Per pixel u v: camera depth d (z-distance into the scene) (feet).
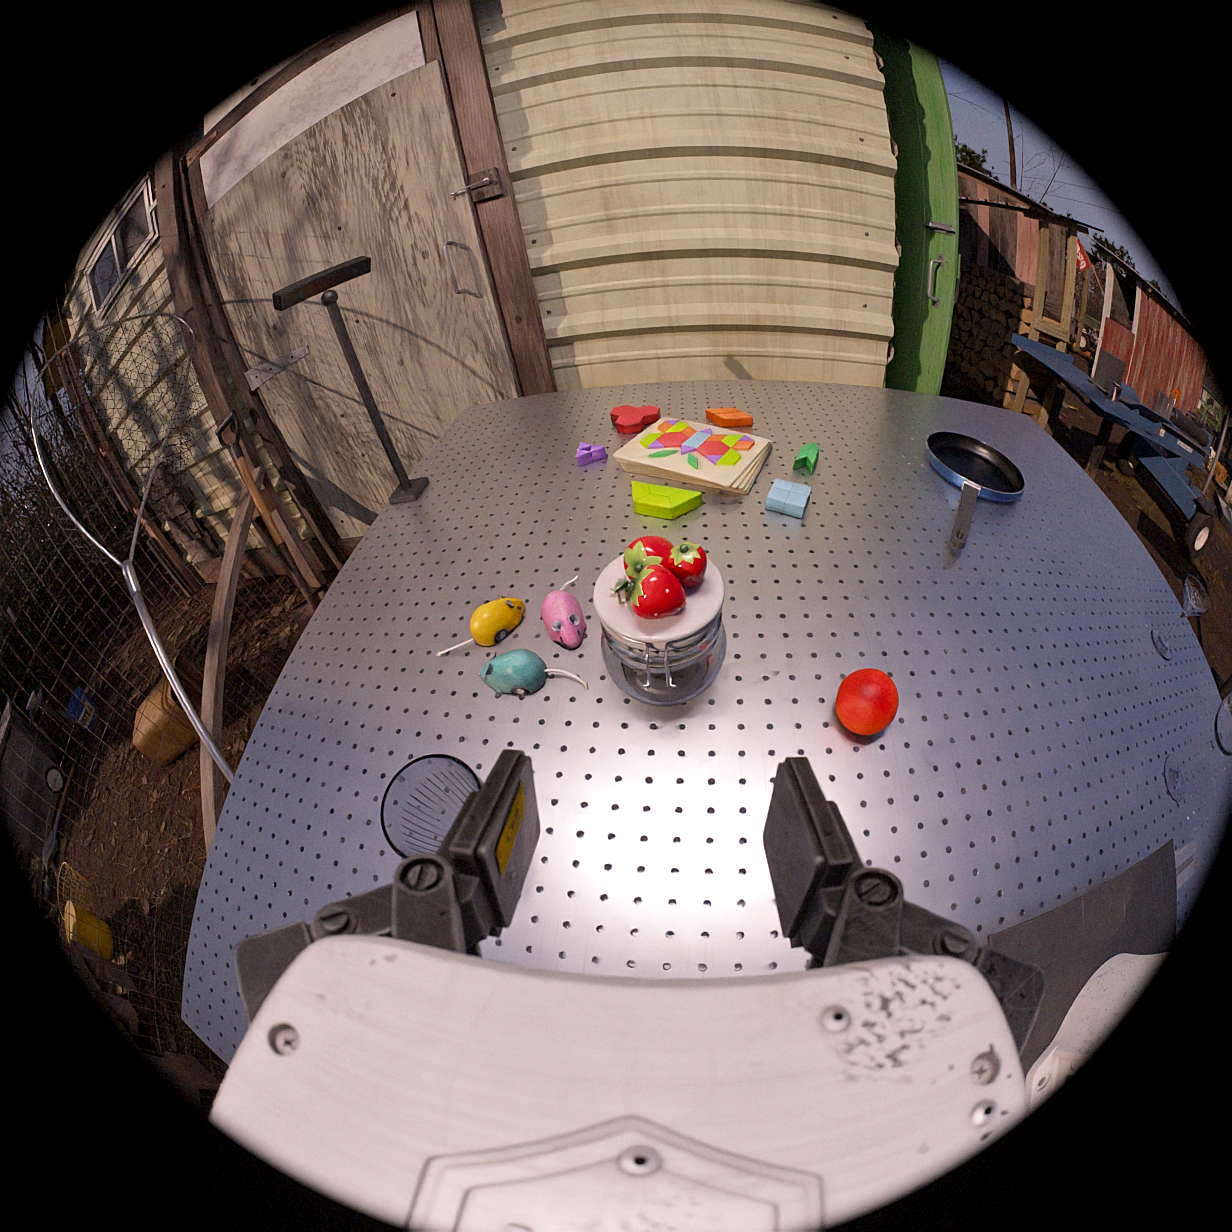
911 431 2.203
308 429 3.969
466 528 2.043
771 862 0.333
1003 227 5.615
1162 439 3.216
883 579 1.481
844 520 1.721
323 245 2.388
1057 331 4.091
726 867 0.962
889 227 2.113
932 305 2.868
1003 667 1.143
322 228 2.248
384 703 1.430
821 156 1.770
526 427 2.735
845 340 3.032
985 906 0.705
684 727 1.259
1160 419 2.738
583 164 2.156
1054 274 5.807
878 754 1.074
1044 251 3.048
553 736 1.275
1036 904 0.638
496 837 0.277
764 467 2.047
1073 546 1.423
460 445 2.724
